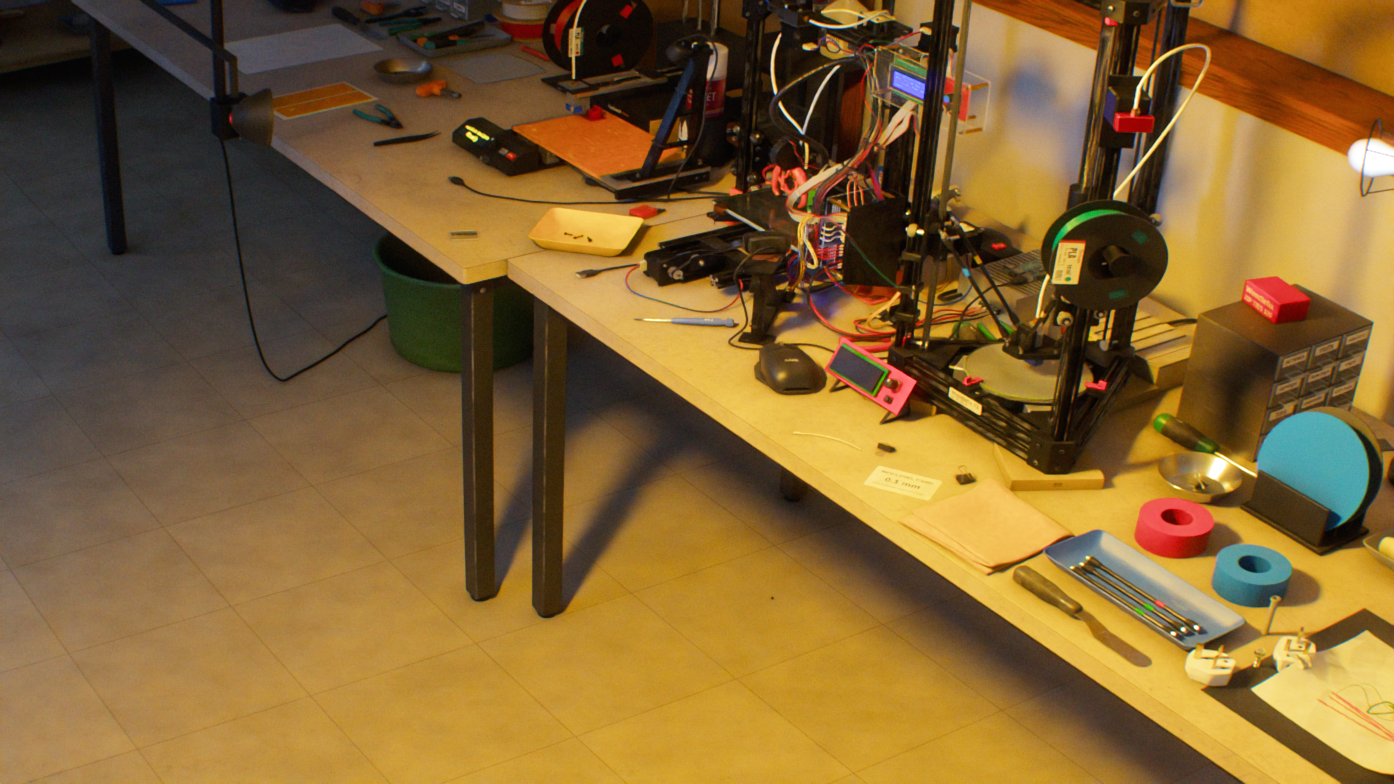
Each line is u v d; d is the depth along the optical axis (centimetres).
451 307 401.2
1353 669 212.5
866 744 308.5
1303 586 227.9
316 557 349.0
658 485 376.5
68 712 304.2
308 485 370.6
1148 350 271.6
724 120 332.1
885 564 355.3
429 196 320.4
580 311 285.7
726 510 369.6
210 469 374.0
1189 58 296.3
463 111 356.2
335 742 302.6
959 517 237.4
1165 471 248.6
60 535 350.4
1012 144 340.8
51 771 290.6
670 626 335.5
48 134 528.5
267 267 455.4
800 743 308.2
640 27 366.6
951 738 310.5
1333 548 235.0
